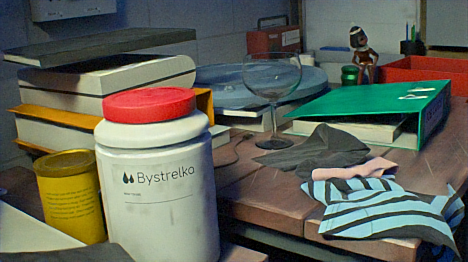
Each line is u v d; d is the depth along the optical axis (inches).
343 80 54.22
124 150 22.63
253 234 28.83
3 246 25.14
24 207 34.91
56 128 33.80
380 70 54.24
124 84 33.00
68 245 25.12
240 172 32.04
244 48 71.10
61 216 27.74
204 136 24.44
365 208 24.18
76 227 28.04
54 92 35.31
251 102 41.24
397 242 22.13
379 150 34.46
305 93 43.31
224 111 40.54
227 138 38.18
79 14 46.53
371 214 23.67
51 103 36.02
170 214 23.41
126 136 22.48
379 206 24.05
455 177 28.75
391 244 22.29
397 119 37.92
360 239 23.31
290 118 43.46
